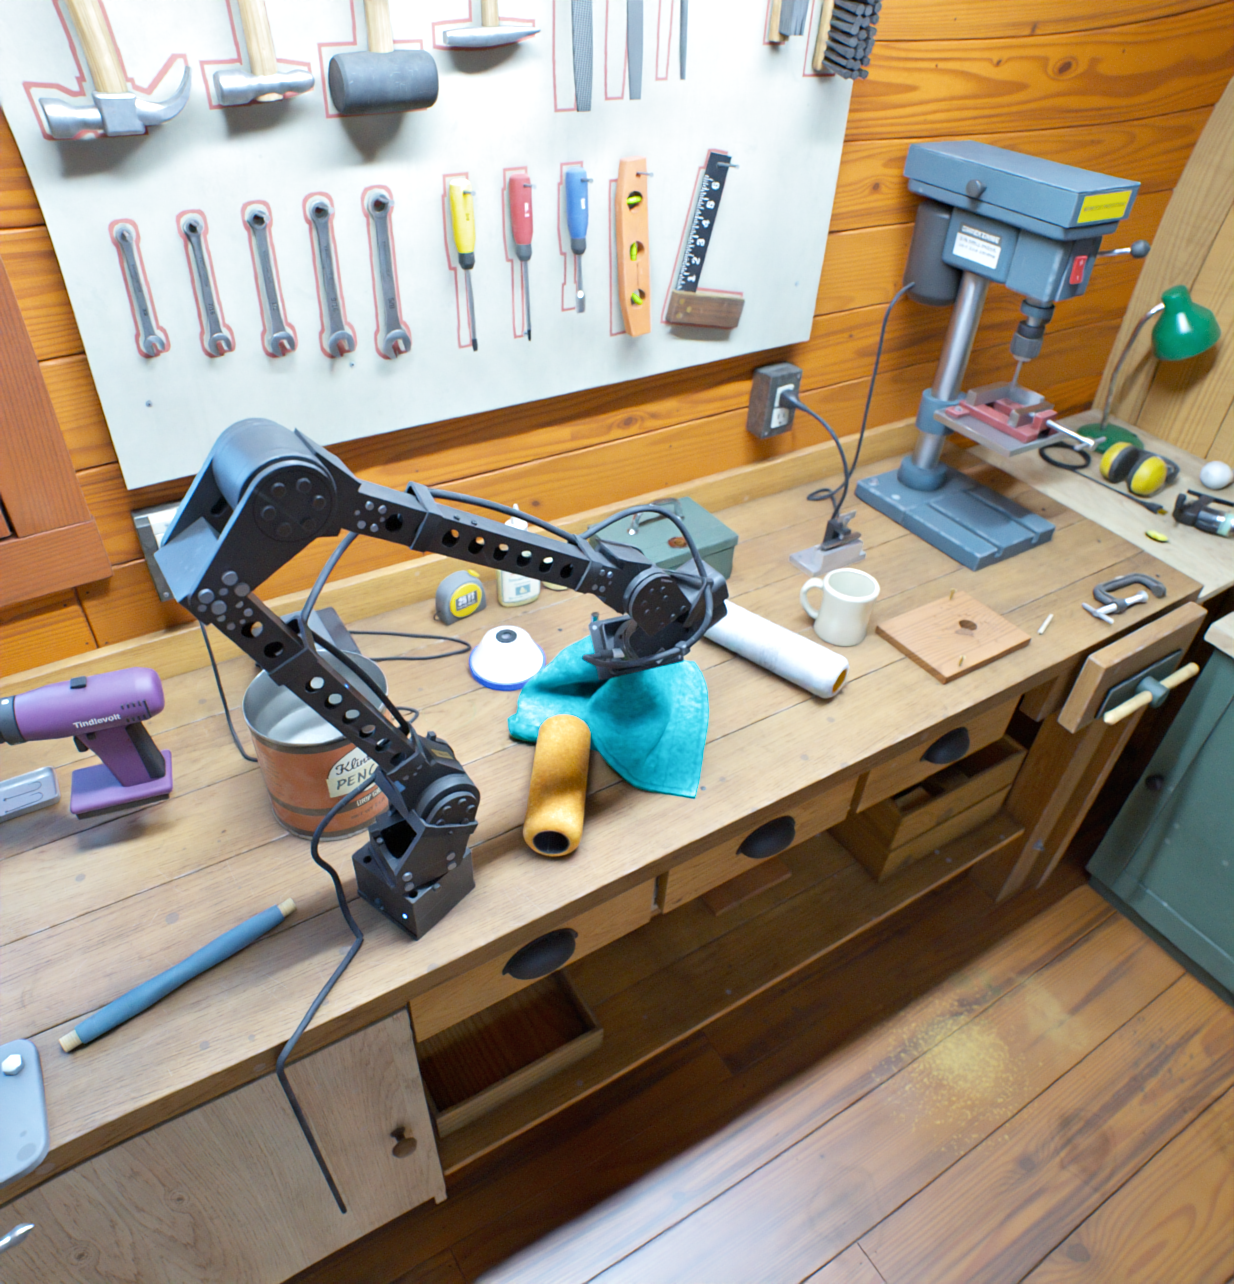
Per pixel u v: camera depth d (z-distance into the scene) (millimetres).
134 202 908
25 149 840
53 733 914
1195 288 1904
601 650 1055
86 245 907
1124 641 1403
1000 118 1506
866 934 2016
